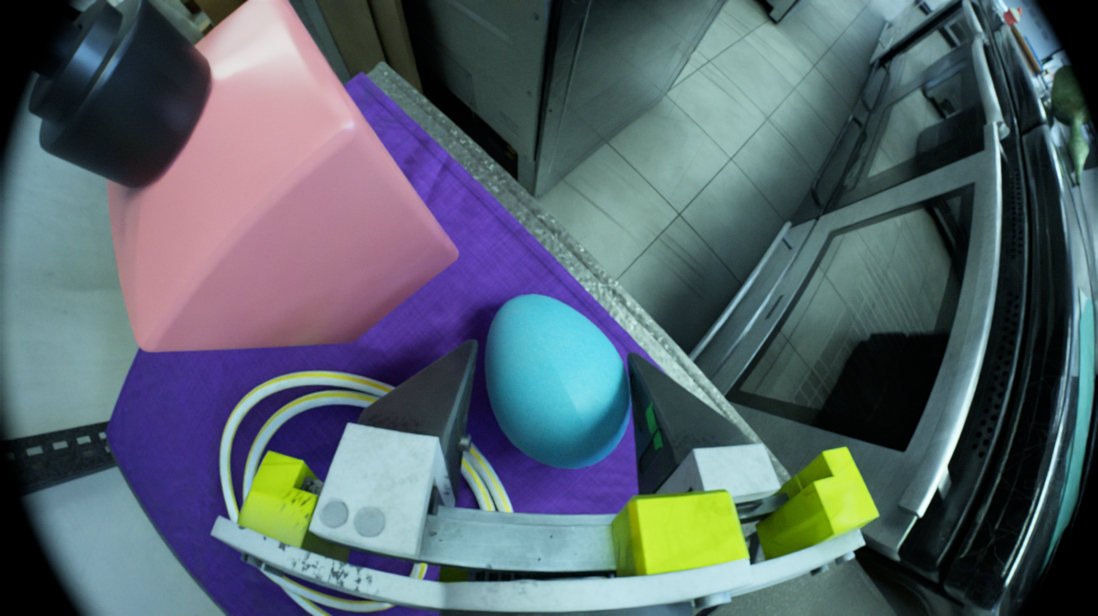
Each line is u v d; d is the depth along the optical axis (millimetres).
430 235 122
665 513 54
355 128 54
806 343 730
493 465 169
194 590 133
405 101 183
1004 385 155
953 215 361
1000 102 267
